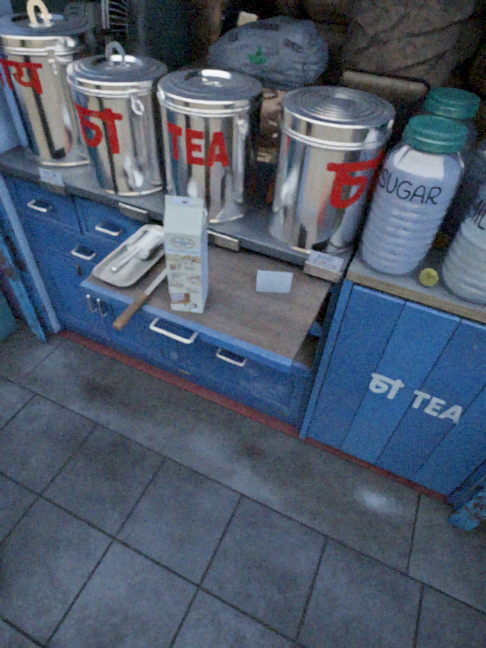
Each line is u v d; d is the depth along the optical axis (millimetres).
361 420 1346
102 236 1358
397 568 1278
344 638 1151
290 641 1141
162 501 1385
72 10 1582
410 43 1625
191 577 1236
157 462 1480
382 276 986
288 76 1534
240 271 1061
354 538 1332
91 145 1107
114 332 1710
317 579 1247
